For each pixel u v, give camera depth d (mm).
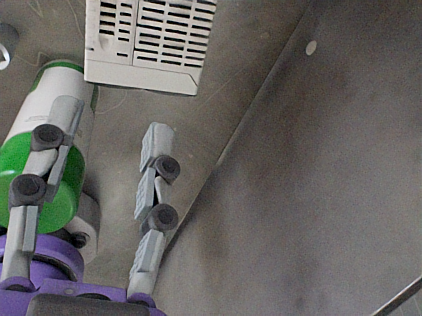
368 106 281
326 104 329
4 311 106
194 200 560
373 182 258
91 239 479
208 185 525
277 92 414
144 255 147
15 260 130
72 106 168
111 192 496
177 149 467
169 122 440
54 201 260
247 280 371
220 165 505
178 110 431
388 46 278
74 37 363
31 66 375
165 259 610
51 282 119
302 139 348
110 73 232
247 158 439
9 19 344
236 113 445
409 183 232
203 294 452
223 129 457
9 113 403
